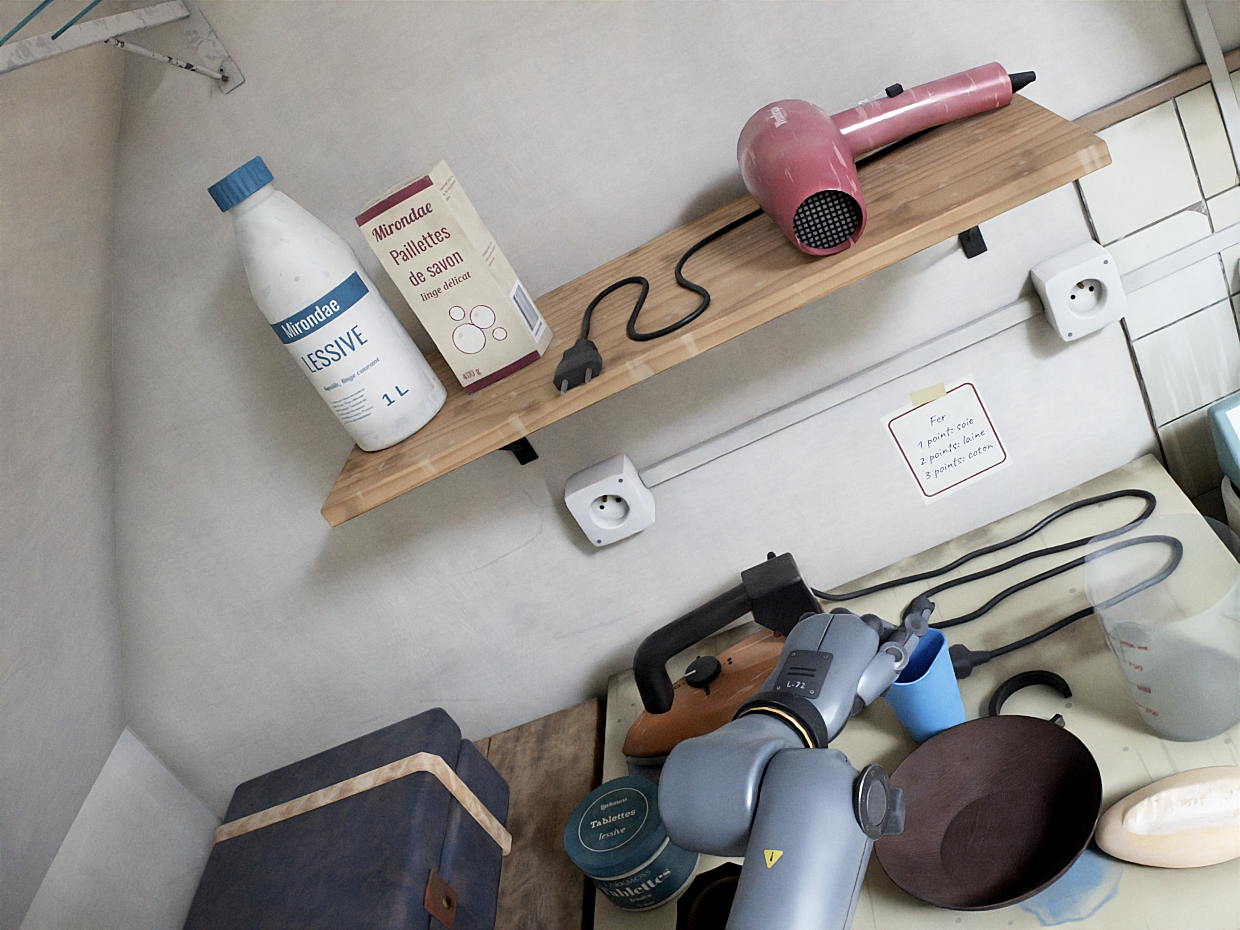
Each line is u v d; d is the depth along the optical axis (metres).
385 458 0.800
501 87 0.866
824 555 1.089
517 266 0.946
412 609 1.149
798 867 0.515
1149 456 1.005
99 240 0.912
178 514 1.101
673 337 0.701
